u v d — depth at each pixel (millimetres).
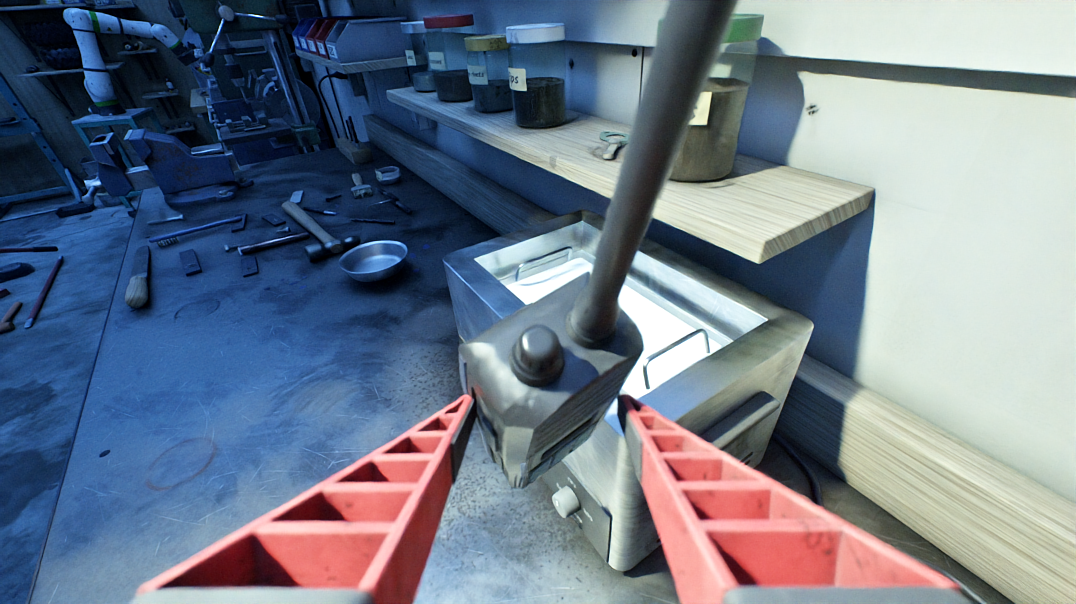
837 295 420
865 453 409
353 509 104
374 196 1153
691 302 421
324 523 90
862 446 409
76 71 3476
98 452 516
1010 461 352
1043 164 280
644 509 320
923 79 313
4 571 1299
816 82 370
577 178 448
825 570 89
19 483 1545
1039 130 276
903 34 301
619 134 524
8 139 3727
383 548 82
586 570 385
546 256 476
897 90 328
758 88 412
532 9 617
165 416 557
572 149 489
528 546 404
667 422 143
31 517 1436
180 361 644
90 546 424
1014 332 322
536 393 141
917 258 355
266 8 1472
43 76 3676
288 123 1918
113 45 3812
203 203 1173
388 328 684
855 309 411
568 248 489
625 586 373
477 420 190
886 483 402
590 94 606
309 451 502
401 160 1352
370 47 965
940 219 334
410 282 793
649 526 343
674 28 66
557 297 161
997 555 346
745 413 325
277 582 90
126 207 3464
